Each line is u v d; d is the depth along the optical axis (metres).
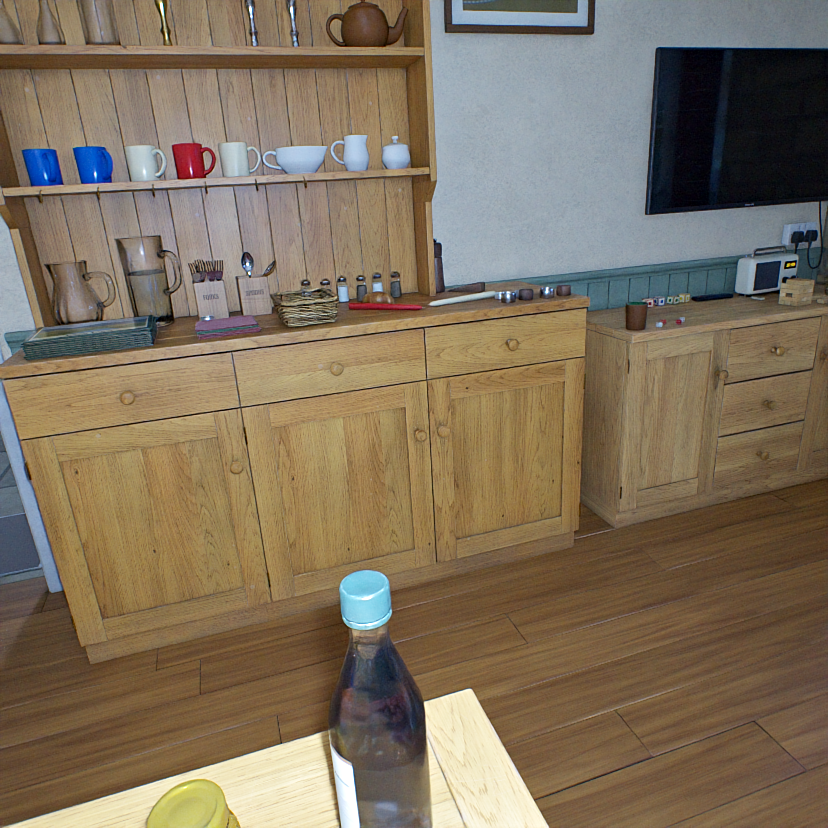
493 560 2.113
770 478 2.485
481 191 2.174
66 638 1.893
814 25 2.380
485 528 2.040
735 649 1.681
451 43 1.994
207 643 1.832
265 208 1.935
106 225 1.815
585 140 2.235
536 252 2.310
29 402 1.494
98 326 1.612
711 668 1.621
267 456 1.722
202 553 1.759
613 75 2.193
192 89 1.778
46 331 1.586
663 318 2.225
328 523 1.854
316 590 1.903
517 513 2.062
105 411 1.554
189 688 1.665
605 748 1.410
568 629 1.797
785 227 2.618
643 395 2.127
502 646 1.748
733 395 2.254
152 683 1.691
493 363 1.852
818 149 2.475
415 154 1.977
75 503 1.608
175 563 1.743
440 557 2.010
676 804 1.276
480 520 2.024
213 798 0.409
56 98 1.686
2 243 1.784
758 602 1.863
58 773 1.434
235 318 1.753
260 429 1.692
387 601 0.375
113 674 1.734
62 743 1.515
